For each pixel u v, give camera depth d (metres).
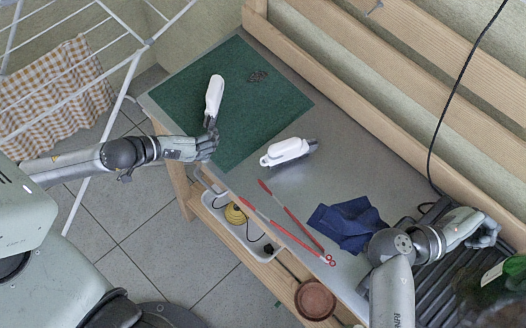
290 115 1.383
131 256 2.078
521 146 1.007
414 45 1.042
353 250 1.209
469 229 0.838
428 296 1.094
